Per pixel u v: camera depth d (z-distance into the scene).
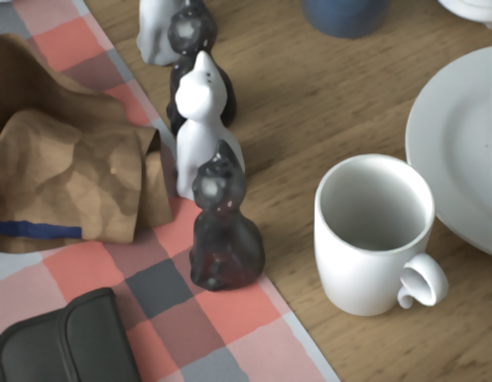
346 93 0.916
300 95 0.915
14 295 0.822
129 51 0.938
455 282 0.829
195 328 0.809
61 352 0.785
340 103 0.911
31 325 0.804
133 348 0.801
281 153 0.887
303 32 0.948
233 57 0.935
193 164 0.832
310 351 0.801
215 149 0.760
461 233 0.829
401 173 0.770
